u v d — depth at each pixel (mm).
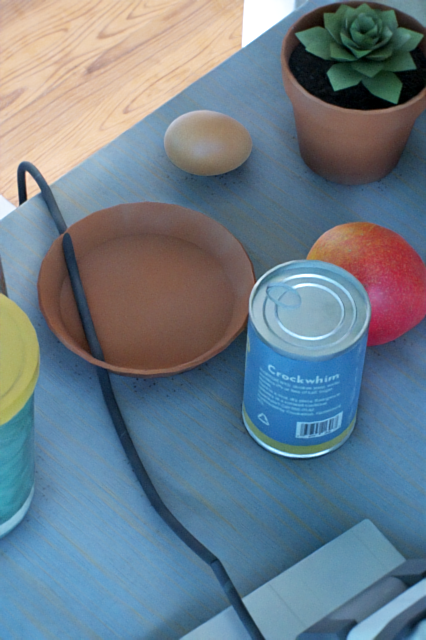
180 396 1150
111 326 1175
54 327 1153
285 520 1099
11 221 1231
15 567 1075
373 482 1116
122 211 1215
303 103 1197
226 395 1151
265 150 1274
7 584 1068
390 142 1221
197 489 1110
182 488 1110
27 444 1043
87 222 1207
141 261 1207
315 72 1220
